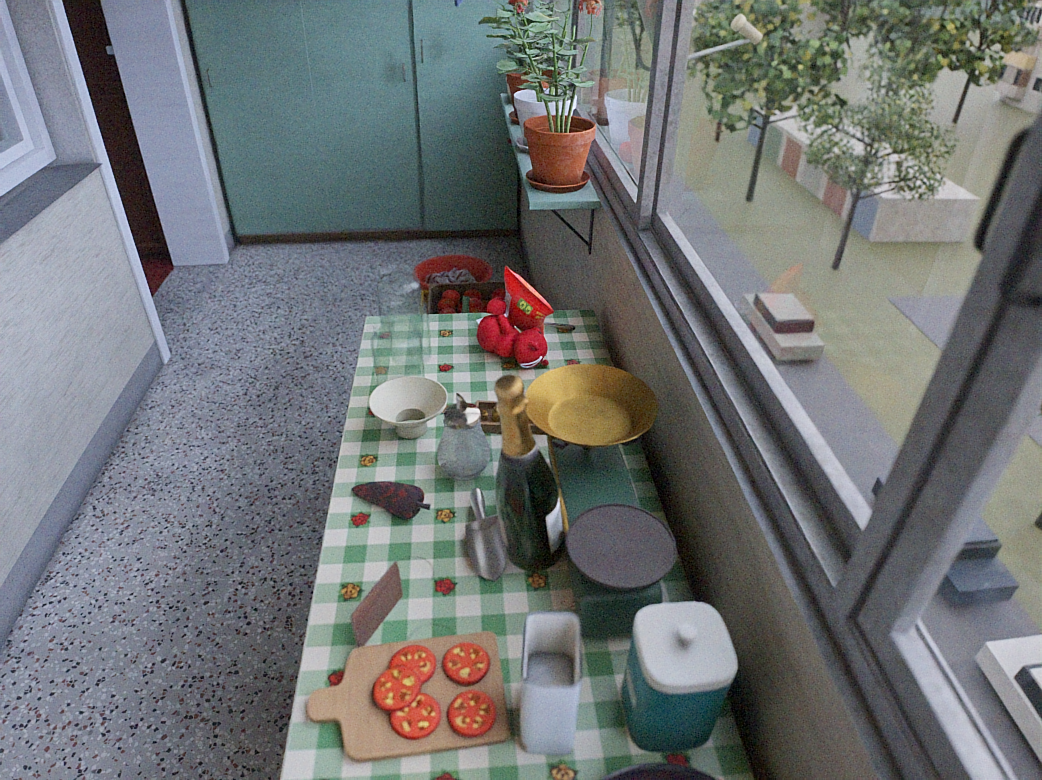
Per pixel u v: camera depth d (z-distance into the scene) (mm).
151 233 3509
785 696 721
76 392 2137
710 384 981
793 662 702
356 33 3174
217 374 2741
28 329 1896
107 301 2354
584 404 1113
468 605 945
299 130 3397
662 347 1147
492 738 778
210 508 2139
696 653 719
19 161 2071
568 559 976
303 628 1793
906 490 537
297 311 3166
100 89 3075
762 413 892
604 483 1031
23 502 1841
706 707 725
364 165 3548
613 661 877
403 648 866
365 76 3291
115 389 2391
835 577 680
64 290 2086
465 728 780
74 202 2151
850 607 625
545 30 1430
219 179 3526
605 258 1577
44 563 1921
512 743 787
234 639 1759
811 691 663
